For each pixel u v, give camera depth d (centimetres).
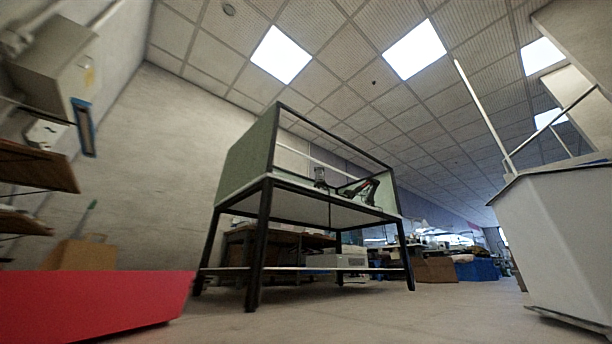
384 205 234.5
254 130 160.2
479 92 325.6
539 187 68.6
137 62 253.4
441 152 490.5
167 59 274.7
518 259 86.1
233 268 109.1
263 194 114.0
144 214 215.8
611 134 232.9
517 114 371.4
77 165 195.5
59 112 111.7
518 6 219.5
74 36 102.9
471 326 64.8
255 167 131.2
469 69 288.4
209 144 292.0
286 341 51.1
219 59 274.7
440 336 54.9
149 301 60.5
